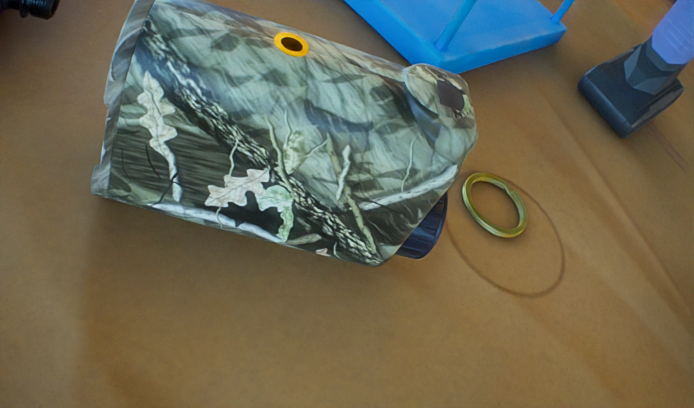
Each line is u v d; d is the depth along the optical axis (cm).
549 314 24.0
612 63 37.8
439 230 19.7
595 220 29.8
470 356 21.0
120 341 16.0
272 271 19.8
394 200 17.5
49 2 20.5
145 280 17.6
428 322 21.2
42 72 20.7
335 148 15.8
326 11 31.4
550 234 27.4
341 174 16.6
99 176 16.6
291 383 17.6
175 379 16.1
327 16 31.1
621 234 30.2
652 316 27.0
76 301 16.1
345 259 20.0
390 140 15.9
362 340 19.6
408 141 16.1
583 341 23.9
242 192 17.2
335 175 16.6
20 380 13.9
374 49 30.8
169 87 14.2
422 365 19.9
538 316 23.7
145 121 15.0
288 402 17.1
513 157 30.0
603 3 56.3
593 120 37.0
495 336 22.1
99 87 21.5
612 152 35.5
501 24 35.6
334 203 17.6
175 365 16.3
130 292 17.1
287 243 19.2
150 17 14.0
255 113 15.0
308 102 15.2
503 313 23.0
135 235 18.4
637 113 35.8
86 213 18.1
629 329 25.7
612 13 55.5
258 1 29.4
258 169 16.4
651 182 35.6
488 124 30.9
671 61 35.5
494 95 33.1
